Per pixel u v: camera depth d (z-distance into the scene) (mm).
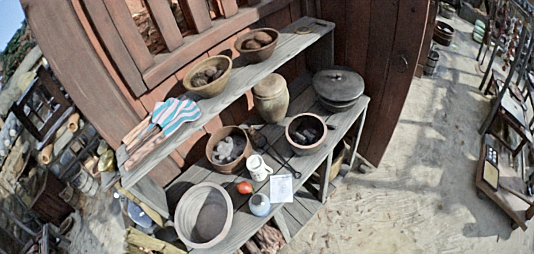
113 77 666
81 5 445
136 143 655
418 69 1954
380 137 1296
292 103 1165
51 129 551
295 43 886
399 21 752
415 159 1451
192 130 666
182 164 1130
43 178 1491
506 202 602
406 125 1707
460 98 1668
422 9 604
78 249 1456
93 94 573
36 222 1443
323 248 1237
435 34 2477
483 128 1211
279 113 1001
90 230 1643
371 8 855
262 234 992
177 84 900
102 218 1747
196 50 827
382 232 1178
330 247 1233
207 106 720
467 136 1346
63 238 1427
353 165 1615
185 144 1086
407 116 1771
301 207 1404
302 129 992
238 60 893
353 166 1609
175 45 794
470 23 2856
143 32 2759
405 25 733
